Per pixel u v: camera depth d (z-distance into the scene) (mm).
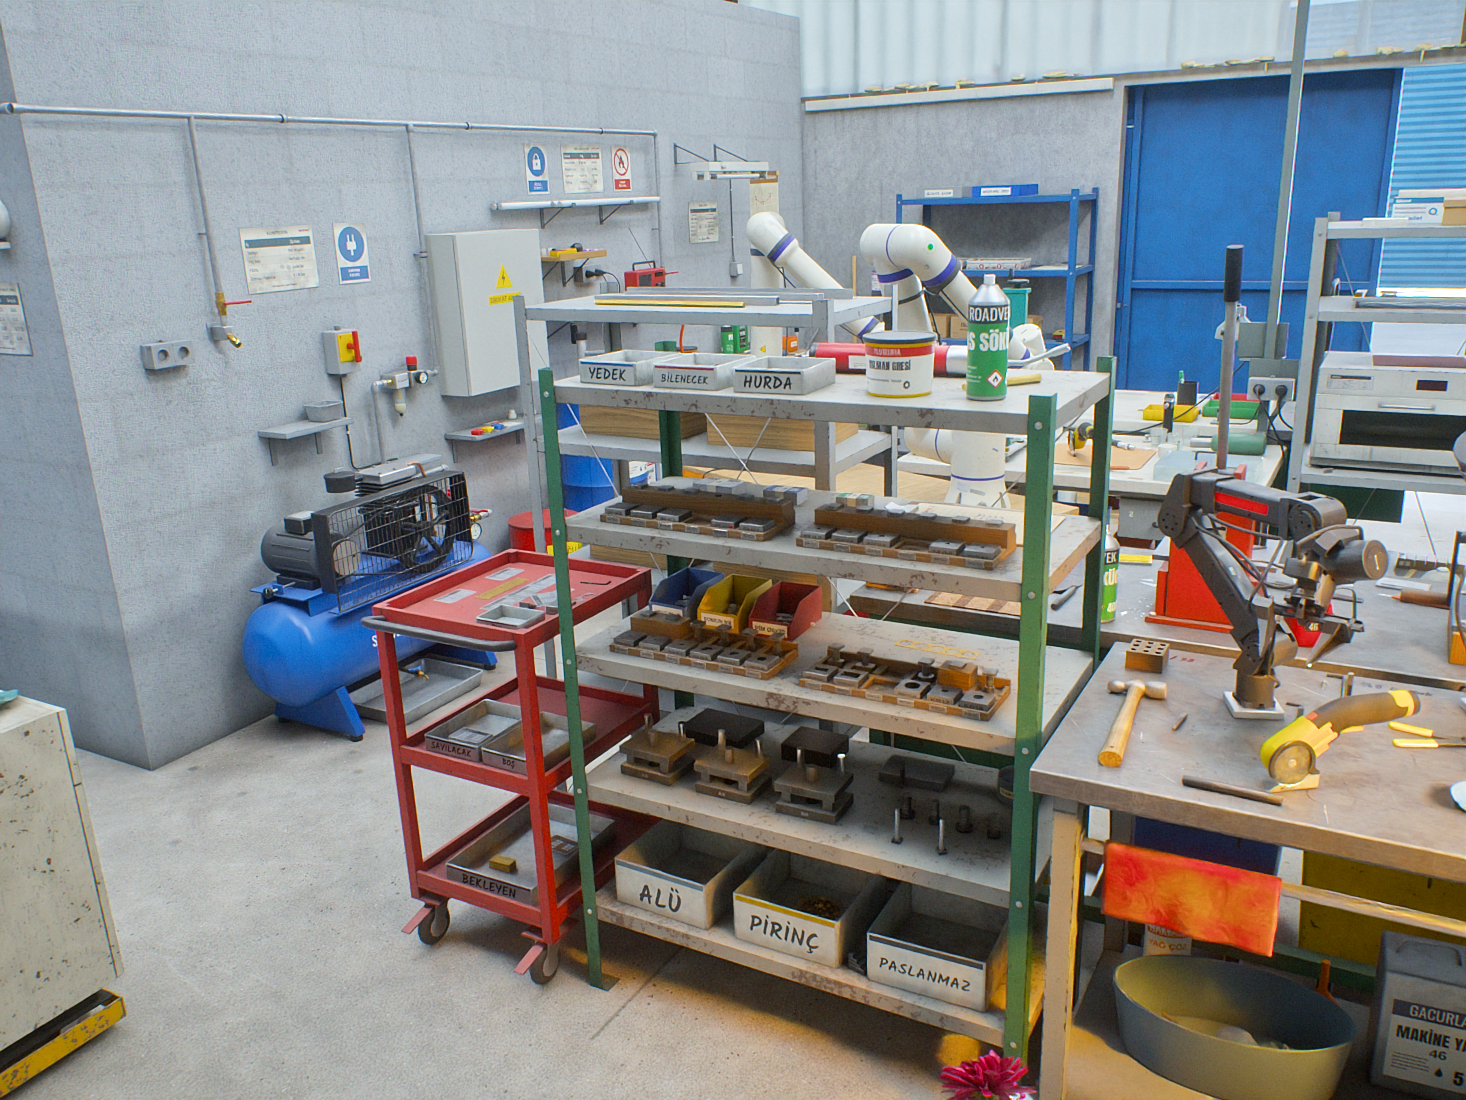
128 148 3524
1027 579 1934
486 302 4704
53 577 3801
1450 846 1608
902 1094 2366
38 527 3763
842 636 2514
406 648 4197
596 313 2809
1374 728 1953
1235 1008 2217
